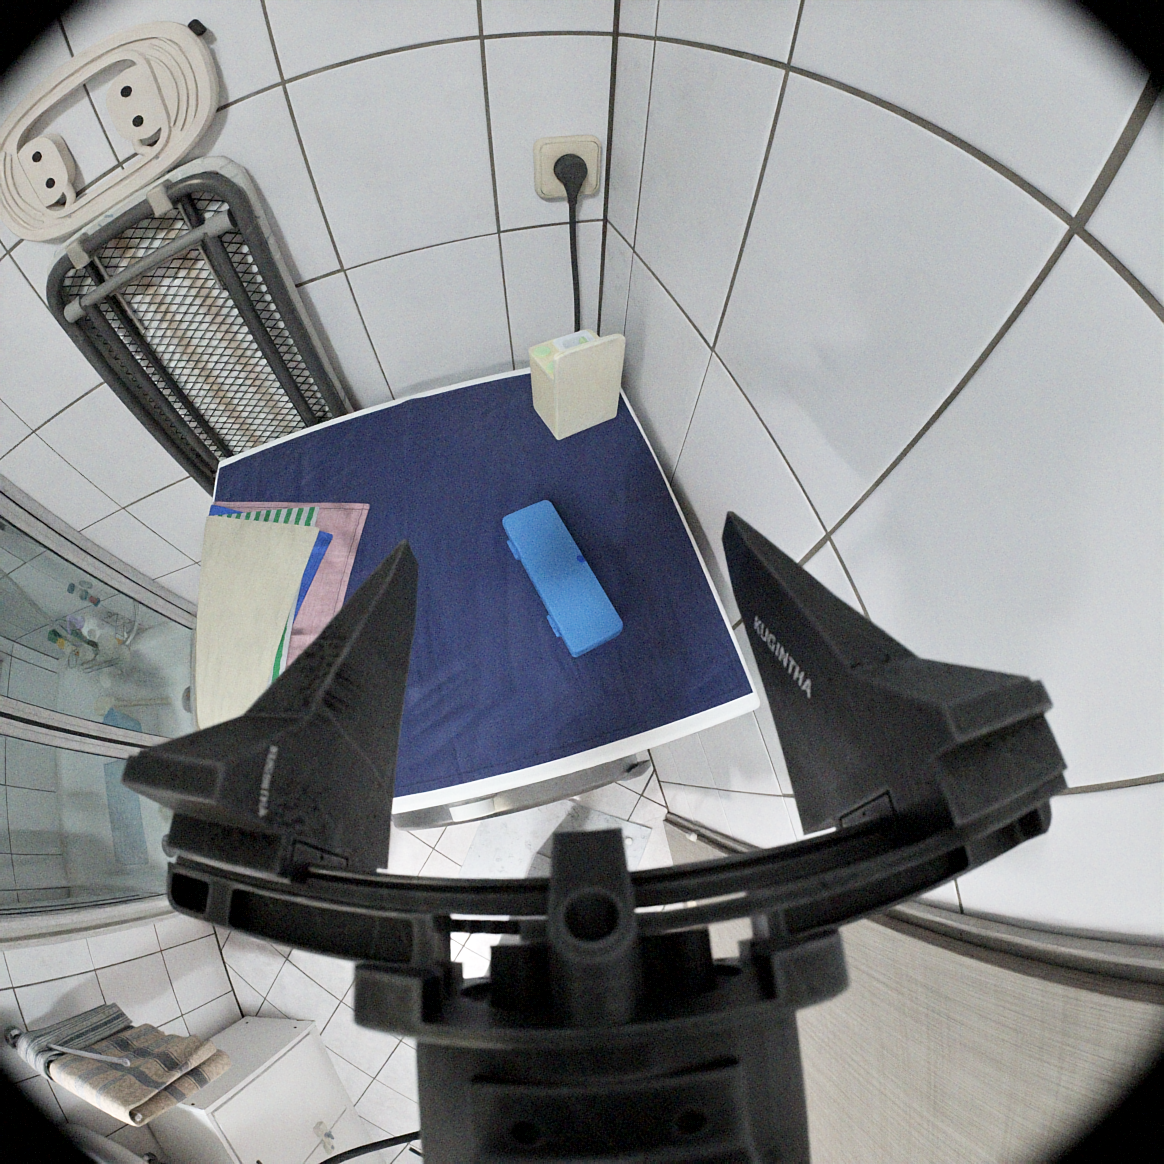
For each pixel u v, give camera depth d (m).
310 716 0.071
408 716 0.407
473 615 0.450
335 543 0.479
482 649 0.436
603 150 0.401
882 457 0.227
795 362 0.276
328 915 0.058
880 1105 0.176
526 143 0.374
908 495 0.215
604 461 0.529
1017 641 0.156
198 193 0.272
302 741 0.068
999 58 0.050
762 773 0.497
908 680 0.061
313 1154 0.397
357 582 0.461
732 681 0.426
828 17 0.100
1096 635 0.111
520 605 0.455
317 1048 0.714
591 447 0.537
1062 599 0.128
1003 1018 0.105
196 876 0.056
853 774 0.071
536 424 0.551
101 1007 0.323
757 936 0.057
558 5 0.225
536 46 0.267
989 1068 0.095
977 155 0.092
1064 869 0.115
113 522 0.615
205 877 0.057
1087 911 0.093
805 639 0.084
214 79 0.172
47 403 0.356
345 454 0.533
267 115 0.242
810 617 0.082
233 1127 0.302
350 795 0.081
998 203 0.096
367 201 0.382
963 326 0.144
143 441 0.517
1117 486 0.093
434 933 0.056
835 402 0.252
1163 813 0.067
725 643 0.442
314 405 0.602
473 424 0.551
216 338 0.434
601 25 0.252
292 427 0.620
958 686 0.053
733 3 0.139
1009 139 0.073
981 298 0.128
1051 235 0.082
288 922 0.057
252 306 0.399
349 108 0.275
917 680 0.060
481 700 0.415
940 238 0.133
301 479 0.517
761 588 0.100
